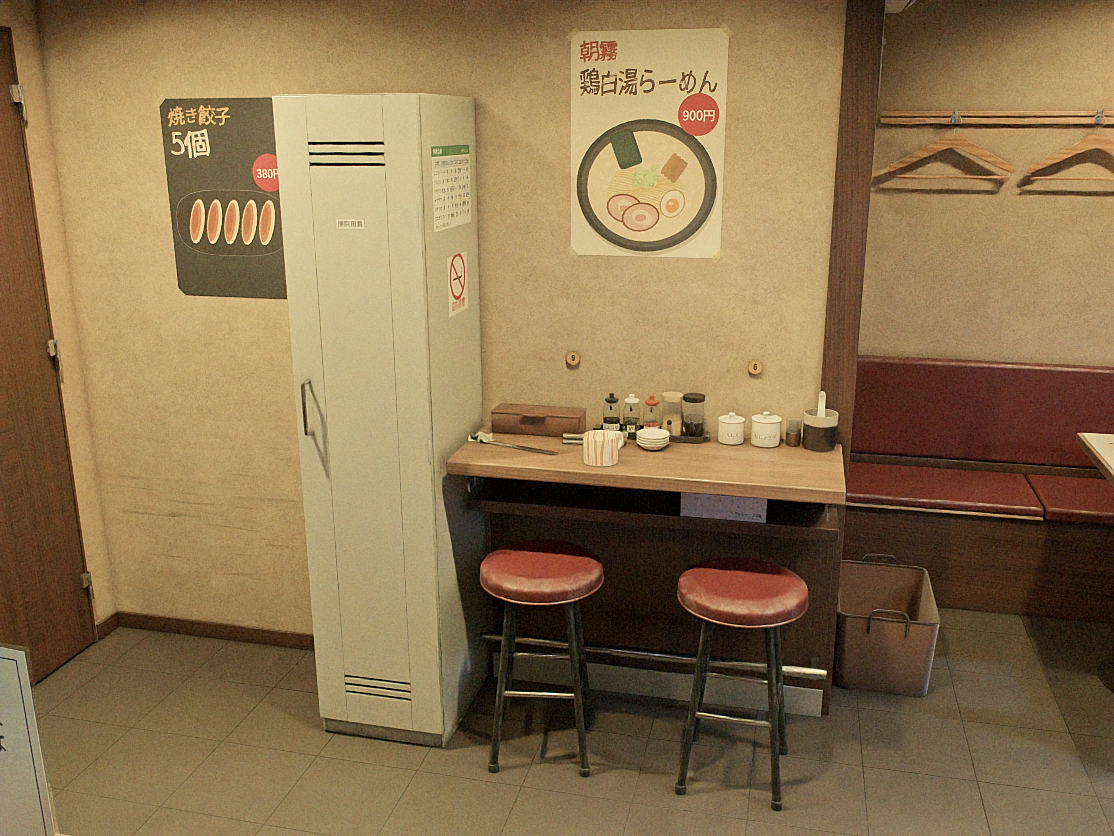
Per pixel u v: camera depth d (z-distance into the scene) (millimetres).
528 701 3114
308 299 2584
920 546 3668
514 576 2625
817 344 2760
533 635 3185
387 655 2820
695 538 2970
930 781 2726
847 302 2701
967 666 3307
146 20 2960
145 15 2957
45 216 3125
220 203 3060
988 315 3818
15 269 3013
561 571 2648
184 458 3339
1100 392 3722
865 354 3962
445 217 2616
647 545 3012
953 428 3880
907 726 2977
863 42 2523
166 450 3348
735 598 2496
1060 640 3471
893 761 2813
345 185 2479
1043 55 3544
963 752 2852
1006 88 3599
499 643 3221
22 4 2979
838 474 2556
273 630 3433
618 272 2835
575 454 2717
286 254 2565
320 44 2859
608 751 2864
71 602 3341
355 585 2783
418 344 2546
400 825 2561
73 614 3354
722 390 2856
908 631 3060
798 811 2609
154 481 3392
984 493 3643
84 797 2668
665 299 2825
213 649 3428
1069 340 3774
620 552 3038
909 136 3715
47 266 3147
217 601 3465
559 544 2820
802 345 2771
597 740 2915
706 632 2581
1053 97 3572
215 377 3229
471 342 2889
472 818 2586
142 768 2789
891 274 3860
